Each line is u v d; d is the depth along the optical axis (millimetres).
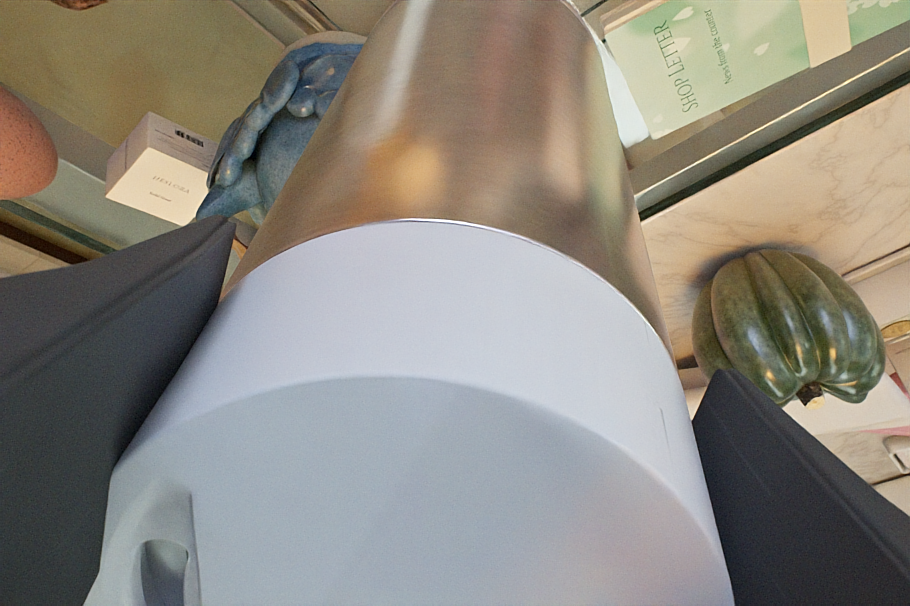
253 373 78
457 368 75
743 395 99
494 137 123
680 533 81
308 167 132
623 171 153
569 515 82
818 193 637
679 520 81
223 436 78
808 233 681
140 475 81
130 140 479
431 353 76
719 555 83
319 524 85
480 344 79
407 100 137
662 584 85
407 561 87
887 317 717
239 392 76
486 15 180
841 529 77
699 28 468
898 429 1016
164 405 84
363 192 109
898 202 664
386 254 92
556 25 192
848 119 572
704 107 521
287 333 82
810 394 634
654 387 91
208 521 85
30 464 61
